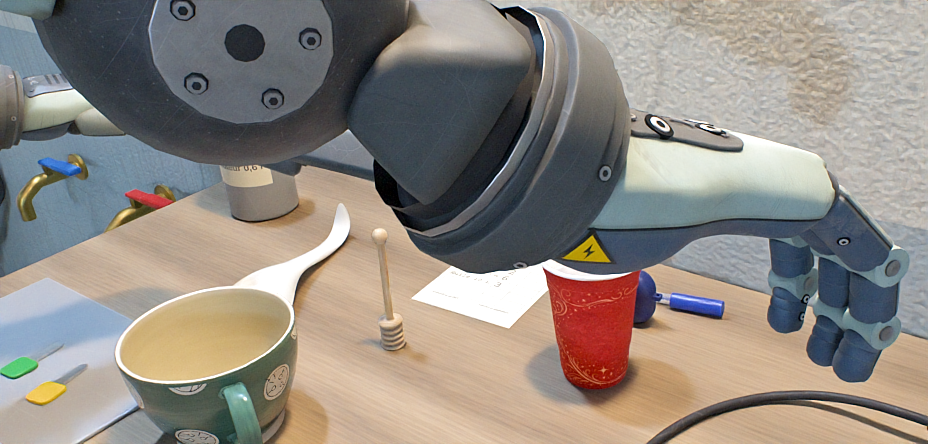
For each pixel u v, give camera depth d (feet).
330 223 3.076
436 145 0.560
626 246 0.669
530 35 0.629
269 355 1.911
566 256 0.682
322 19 0.486
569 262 0.691
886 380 2.112
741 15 2.198
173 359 2.161
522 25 0.631
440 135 0.557
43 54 4.644
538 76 0.617
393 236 2.953
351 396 2.197
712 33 2.265
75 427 2.159
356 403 2.171
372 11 0.513
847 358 0.896
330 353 2.370
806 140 2.231
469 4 0.616
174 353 2.164
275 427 2.098
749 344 2.272
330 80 0.511
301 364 2.336
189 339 2.187
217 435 1.950
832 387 2.101
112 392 2.272
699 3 2.253
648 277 2.325
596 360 2.088
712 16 2.246
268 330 2.191
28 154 5.321
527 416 2.079
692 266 2.614
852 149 2.169
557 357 2.277
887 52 2.026
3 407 2.254
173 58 0.473
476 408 2.118
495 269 0.653
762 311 2.401
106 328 2.547
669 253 0.694
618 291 1.982
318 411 2.156
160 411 1.897
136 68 0.479
